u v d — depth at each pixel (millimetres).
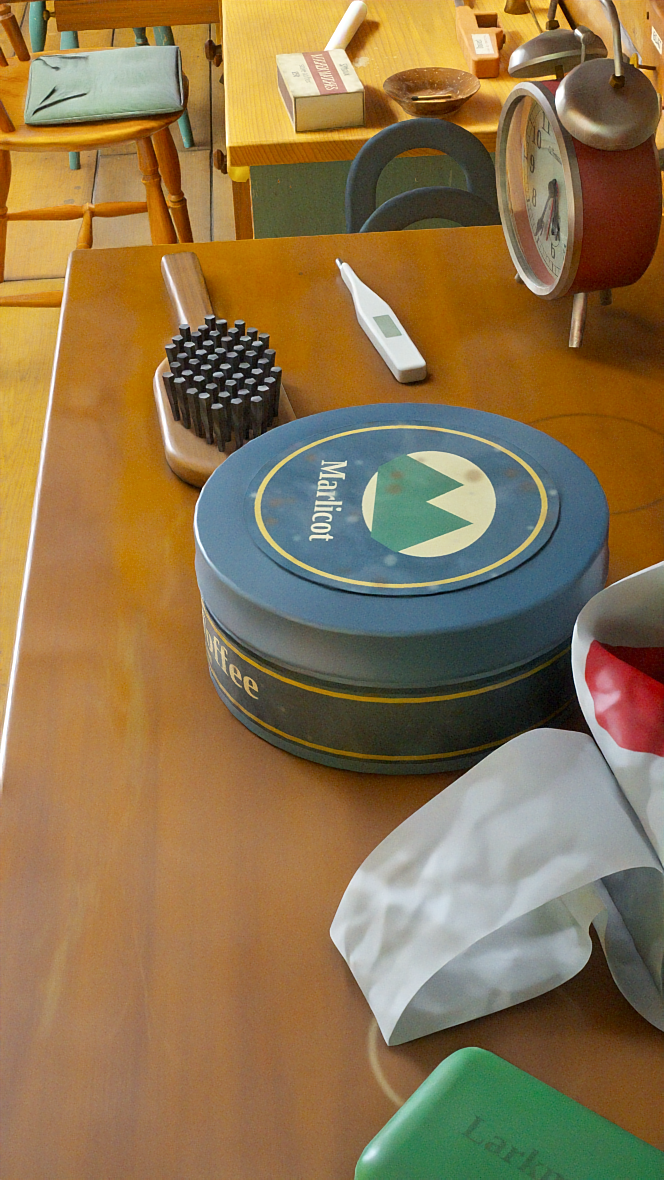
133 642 650
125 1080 489
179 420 752
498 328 838
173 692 626
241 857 558
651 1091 480
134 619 662
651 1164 429
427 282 880
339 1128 474
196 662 639
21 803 582
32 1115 481
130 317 861
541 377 799
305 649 563
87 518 718
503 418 652
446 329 840
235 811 575
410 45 1867
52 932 535
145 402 793
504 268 890
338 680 565
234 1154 468
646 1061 488
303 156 1677
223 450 730
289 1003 509
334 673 563
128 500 728
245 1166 465
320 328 845
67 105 2902
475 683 566
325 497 609
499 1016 503
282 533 592
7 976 521
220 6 2512
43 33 3918
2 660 2459
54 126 2901
